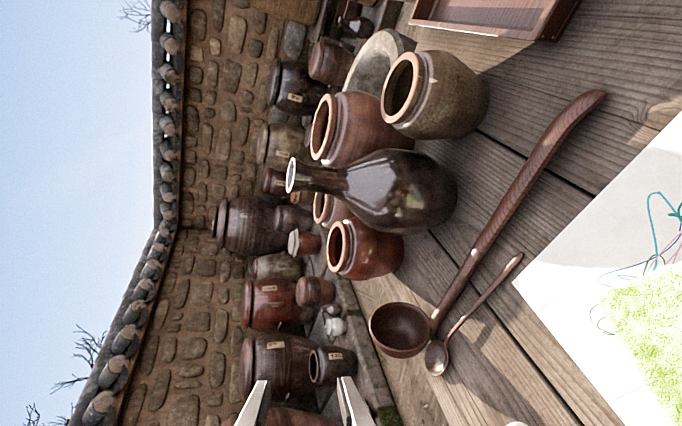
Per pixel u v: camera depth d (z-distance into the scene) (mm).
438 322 436
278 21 2597
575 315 282
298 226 2761
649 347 226
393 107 459
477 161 418
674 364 213
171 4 2280
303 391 1964
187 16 2427
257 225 2968
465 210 428
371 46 912
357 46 2281
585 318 274
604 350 258
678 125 232
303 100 2369
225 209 2948
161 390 2040
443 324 441
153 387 2057
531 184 319
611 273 260
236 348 2446
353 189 405
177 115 2715
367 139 508
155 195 3267
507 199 339
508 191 341
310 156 2694
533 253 328
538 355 310
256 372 1850
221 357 2348
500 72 397
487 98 406
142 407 1946
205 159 3120
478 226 403
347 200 417
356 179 404
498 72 400
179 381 2134
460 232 432
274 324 2302
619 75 273
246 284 2378
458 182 448
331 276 2227
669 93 240
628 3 273
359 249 511
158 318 2460
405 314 492
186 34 2480
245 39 2615
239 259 3301
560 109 318
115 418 1797
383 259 526
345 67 2093
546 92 335
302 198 2608
